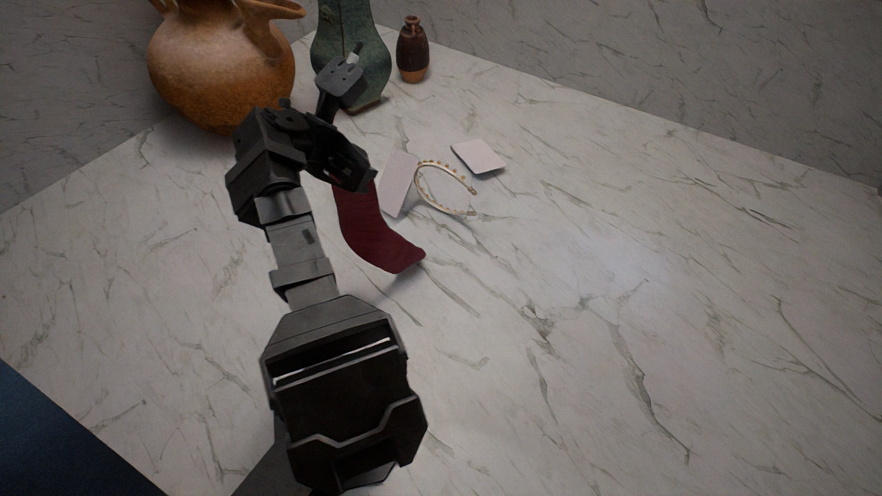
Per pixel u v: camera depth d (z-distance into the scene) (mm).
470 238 996
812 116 1110
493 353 831
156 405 755
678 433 753
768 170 1166
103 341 821
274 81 1058
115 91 1089
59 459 1461
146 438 723
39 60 943
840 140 1112
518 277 936
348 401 349
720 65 1140
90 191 1046
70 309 859
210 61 983
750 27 1063
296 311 383
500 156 1167
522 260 964
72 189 1048
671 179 1134
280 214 442
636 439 745
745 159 1190
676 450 737
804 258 991
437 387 788
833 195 1116
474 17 1383
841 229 1048
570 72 1340
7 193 990
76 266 919
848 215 1076
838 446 749
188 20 989
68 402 753
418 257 906
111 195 1041
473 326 863
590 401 782
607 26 1214
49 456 1466
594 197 1086
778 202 1095
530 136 1221
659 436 749
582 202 1075
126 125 1142
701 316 893
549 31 1297
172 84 1000
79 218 996
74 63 996
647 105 1289
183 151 1140
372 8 1543
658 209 1069
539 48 1342
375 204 783
